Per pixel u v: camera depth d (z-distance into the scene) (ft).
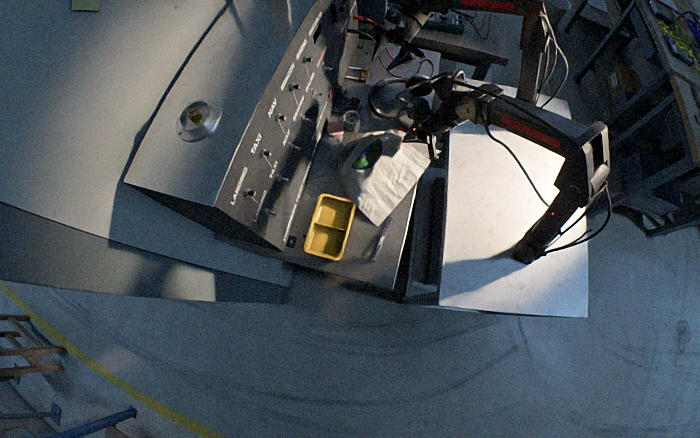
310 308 5.103
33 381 4.809
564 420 4.149
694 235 4.823
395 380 4.668
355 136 2.640
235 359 4.908
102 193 1.241
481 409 4.398
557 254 2.388
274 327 5.041
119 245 1.428
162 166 1.321
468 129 2.789
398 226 2.385
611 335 4.496
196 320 5.140
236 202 1.441
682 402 3.782
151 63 1.306
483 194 2.592
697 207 5.005
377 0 2.725
